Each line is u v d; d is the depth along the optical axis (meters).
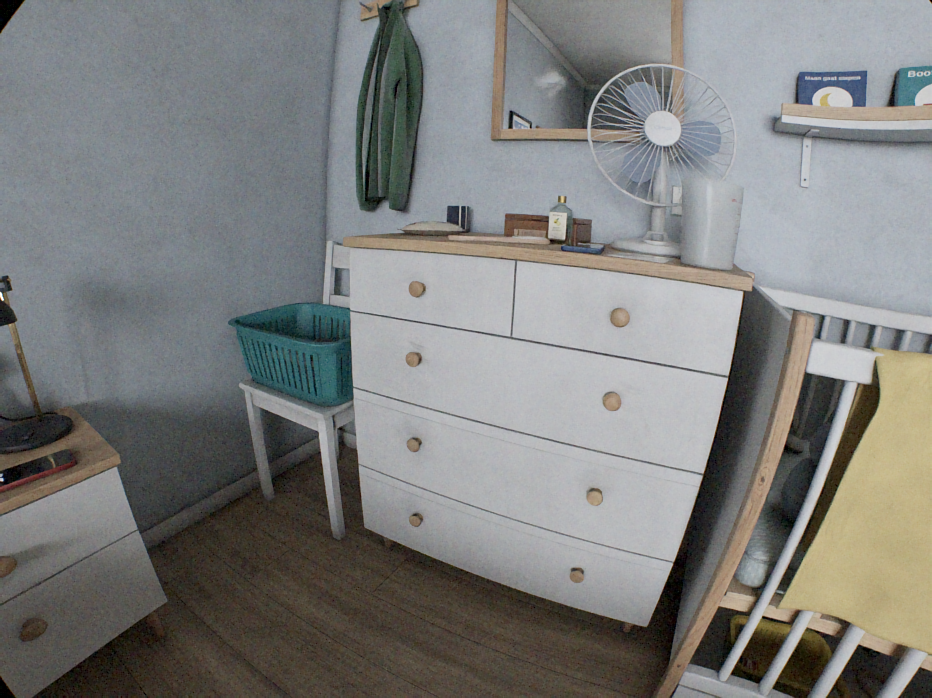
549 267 0.819
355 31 1.394
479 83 1.252
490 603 1.101
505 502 0.994
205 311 1.250
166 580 1.005
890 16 0.736
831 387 0.992
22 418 0.766
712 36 0.912
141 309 1.041
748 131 0.948
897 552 0.458
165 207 1.046
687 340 0.733
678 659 0.655
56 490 0.594
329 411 1.187
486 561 1.068
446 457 1.040
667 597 1.092
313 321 1.561
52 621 0.608
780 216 0.968
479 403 0.961
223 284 1.296
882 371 0.417
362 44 1.396
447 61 1.276
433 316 0.961
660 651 0.909
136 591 0.743
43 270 0.781
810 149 0.877
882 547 0.469
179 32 0.921
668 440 0.789
